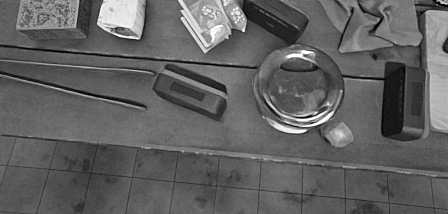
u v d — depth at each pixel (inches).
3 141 47.93
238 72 19.40
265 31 20.30
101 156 47.17
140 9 19.34
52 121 18.44
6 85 19.15
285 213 44.58
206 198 45.25
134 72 18.57
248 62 19.61
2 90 19.05
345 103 18.75
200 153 17.91
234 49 19.89
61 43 20.06
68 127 18.32
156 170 46.51
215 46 19.96
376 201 45.07
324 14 20.70
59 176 46.26
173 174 46.33
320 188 45.65
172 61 19.98
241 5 20.93
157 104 18.75
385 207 44.81
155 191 45.56
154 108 18.68
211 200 45.16
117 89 19.06
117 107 18.70
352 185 45.77
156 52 19.84
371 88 19.05
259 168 46.58
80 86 19.13
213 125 18.34
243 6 19.24
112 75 19.35
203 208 44.82
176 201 45.12
